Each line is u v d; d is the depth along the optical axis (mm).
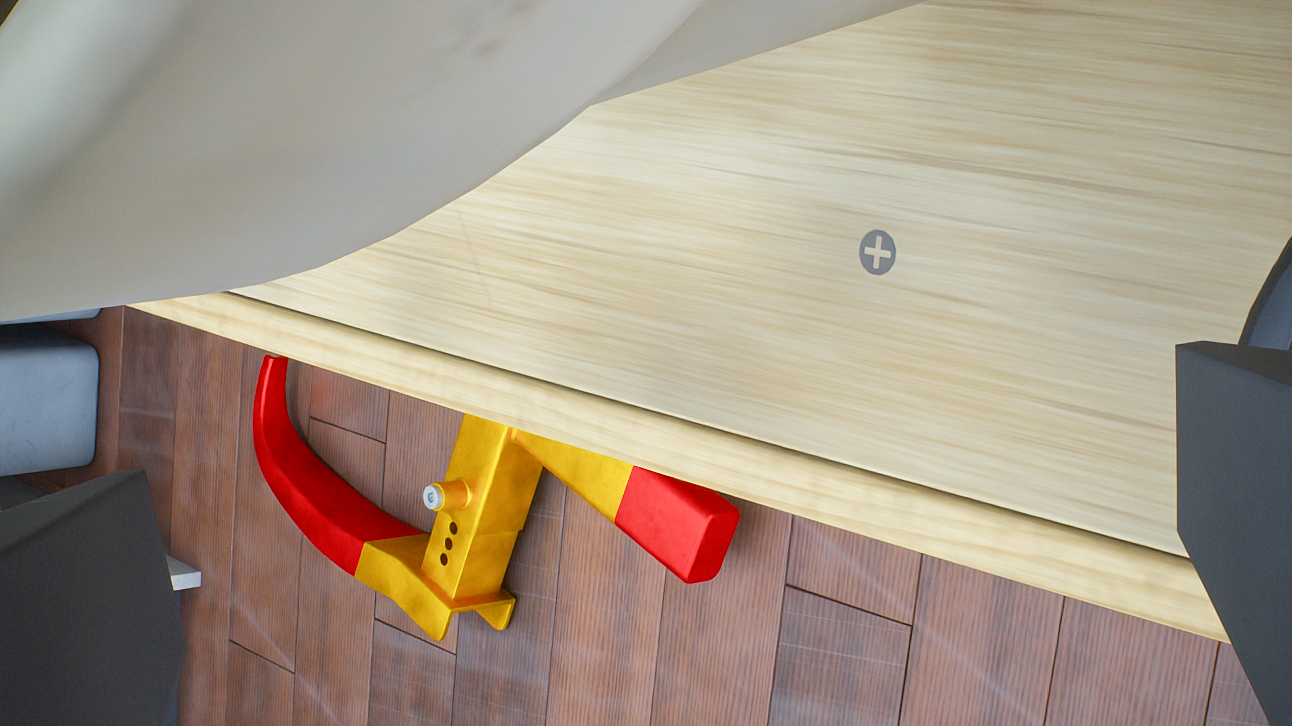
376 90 110
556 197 370
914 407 314
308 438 1919
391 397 1820
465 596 1671
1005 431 301
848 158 321
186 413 2075
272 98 105
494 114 122
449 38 108
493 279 384
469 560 1651
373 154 120
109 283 130
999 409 302
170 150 106
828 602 1460
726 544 1480
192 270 134
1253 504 80
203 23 94
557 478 1664
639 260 356
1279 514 77
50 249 114
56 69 94
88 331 2221
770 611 1502
